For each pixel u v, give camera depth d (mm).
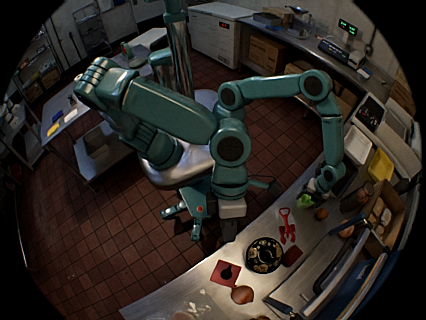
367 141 869
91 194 1794
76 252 1449
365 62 1433
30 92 2616
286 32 1709
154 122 298
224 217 343
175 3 336
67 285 1233
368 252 577
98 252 1470
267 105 2322
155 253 1487
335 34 1568
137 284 1329
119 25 3450
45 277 1226
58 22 2263
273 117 2212
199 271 638
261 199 1703
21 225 1536
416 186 595
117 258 1451
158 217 1661
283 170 1841
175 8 348
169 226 1615
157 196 1768
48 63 2708
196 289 599
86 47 3078
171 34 408
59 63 3037
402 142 671
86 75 284
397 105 860
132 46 1784
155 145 678
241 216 345
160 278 1368
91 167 1687
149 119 296
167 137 704
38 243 1443
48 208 1696
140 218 1658
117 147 1793
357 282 426
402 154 698
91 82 284
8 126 1549
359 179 779
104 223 1629
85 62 3558
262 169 1861
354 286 421
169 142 713
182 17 372
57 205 1721
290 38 1630
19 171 1879
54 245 1460
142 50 1562
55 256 1392
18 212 1634
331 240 626
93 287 1271
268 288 582
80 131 2301
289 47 2041
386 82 1307
